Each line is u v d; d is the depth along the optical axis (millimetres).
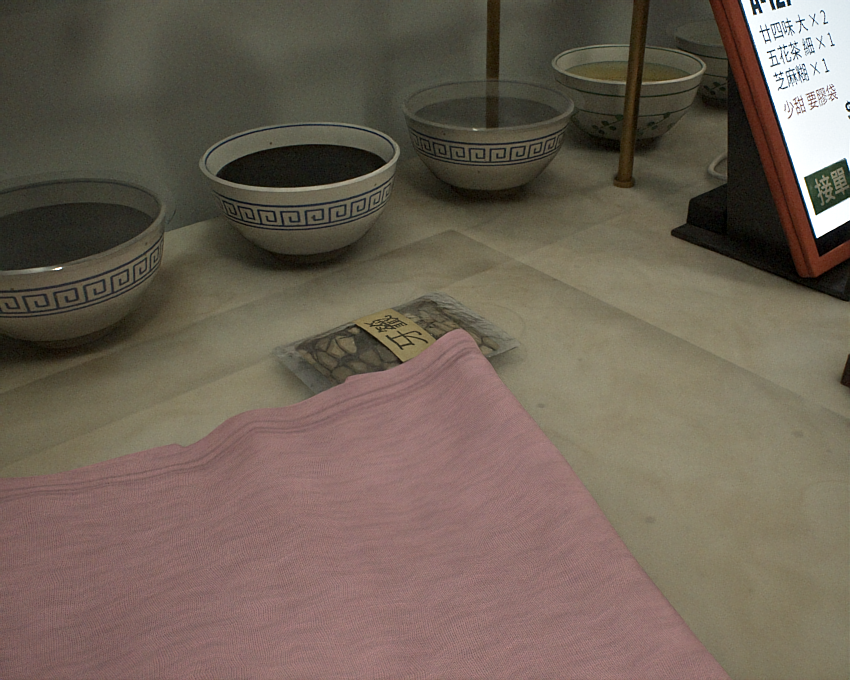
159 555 296
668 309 468
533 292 487
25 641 269
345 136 557
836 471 355
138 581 286
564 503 300
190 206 662
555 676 250
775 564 314
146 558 296
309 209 474
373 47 705
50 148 582
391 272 511
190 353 441
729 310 466
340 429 354
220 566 285
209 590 276
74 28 562
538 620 267
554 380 414
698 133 706
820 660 279
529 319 462
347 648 257
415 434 349
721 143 685
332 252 525
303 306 479
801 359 425
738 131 501
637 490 348
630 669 252
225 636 255
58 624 275
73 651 263
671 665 253
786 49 481
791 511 336
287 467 329
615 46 715
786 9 485
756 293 481
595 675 251
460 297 484
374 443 347
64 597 285
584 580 278
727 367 421
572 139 700
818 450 367
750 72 460
